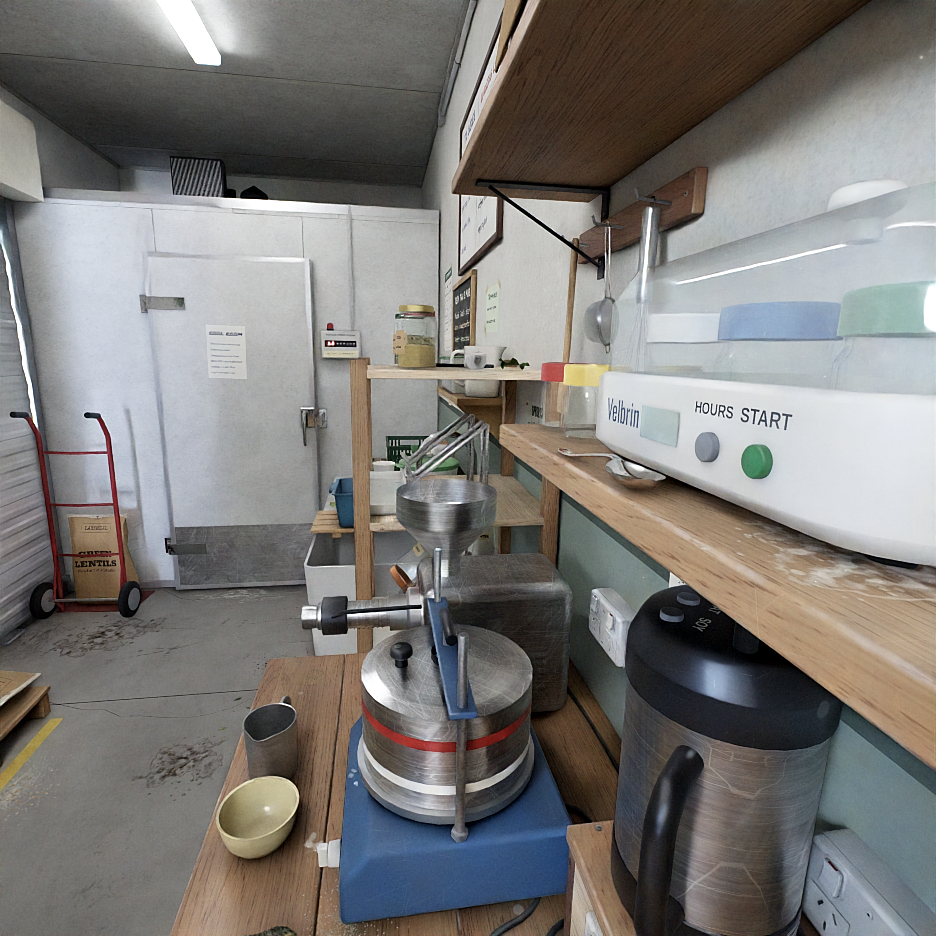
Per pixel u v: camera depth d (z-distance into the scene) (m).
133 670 2.527
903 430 0.168
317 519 1.975
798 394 0.199
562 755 0.819
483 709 0.567
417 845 0.554
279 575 3.424
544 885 0.584
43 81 2.872
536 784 0.634
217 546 3.327
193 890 0.605
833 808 0.459
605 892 0.467
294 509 3.354
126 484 3.254
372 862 0.545
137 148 3.799
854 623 0.152
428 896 0.564
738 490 0.231
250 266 3.032
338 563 2.135
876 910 0.381
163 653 2.672
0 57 2.640
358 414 1.027
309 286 3.099
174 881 1.529
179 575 3.331
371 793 0.604
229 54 2.577
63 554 2.990
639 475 0.313
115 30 2.399
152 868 1.566
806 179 0.478
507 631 0.856
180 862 1.586
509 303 1.566
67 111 3.232
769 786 0.366
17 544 2.865
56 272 2.969
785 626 0.171
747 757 0.363
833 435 0.184
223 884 0.612
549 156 0.738
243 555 3.363
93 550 3.089
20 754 1.994
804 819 0.381
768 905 0.388
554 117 0.617
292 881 0.617
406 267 3.238
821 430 0.188
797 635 0.166
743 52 0.479
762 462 0.211
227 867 0.633
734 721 0.358
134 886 1.513
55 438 3.142
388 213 3.158
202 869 0.630
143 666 2.560
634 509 0.272
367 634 1.124
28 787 1.844
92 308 3.032
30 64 2.701
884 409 0.171
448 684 0.566
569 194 0.910
